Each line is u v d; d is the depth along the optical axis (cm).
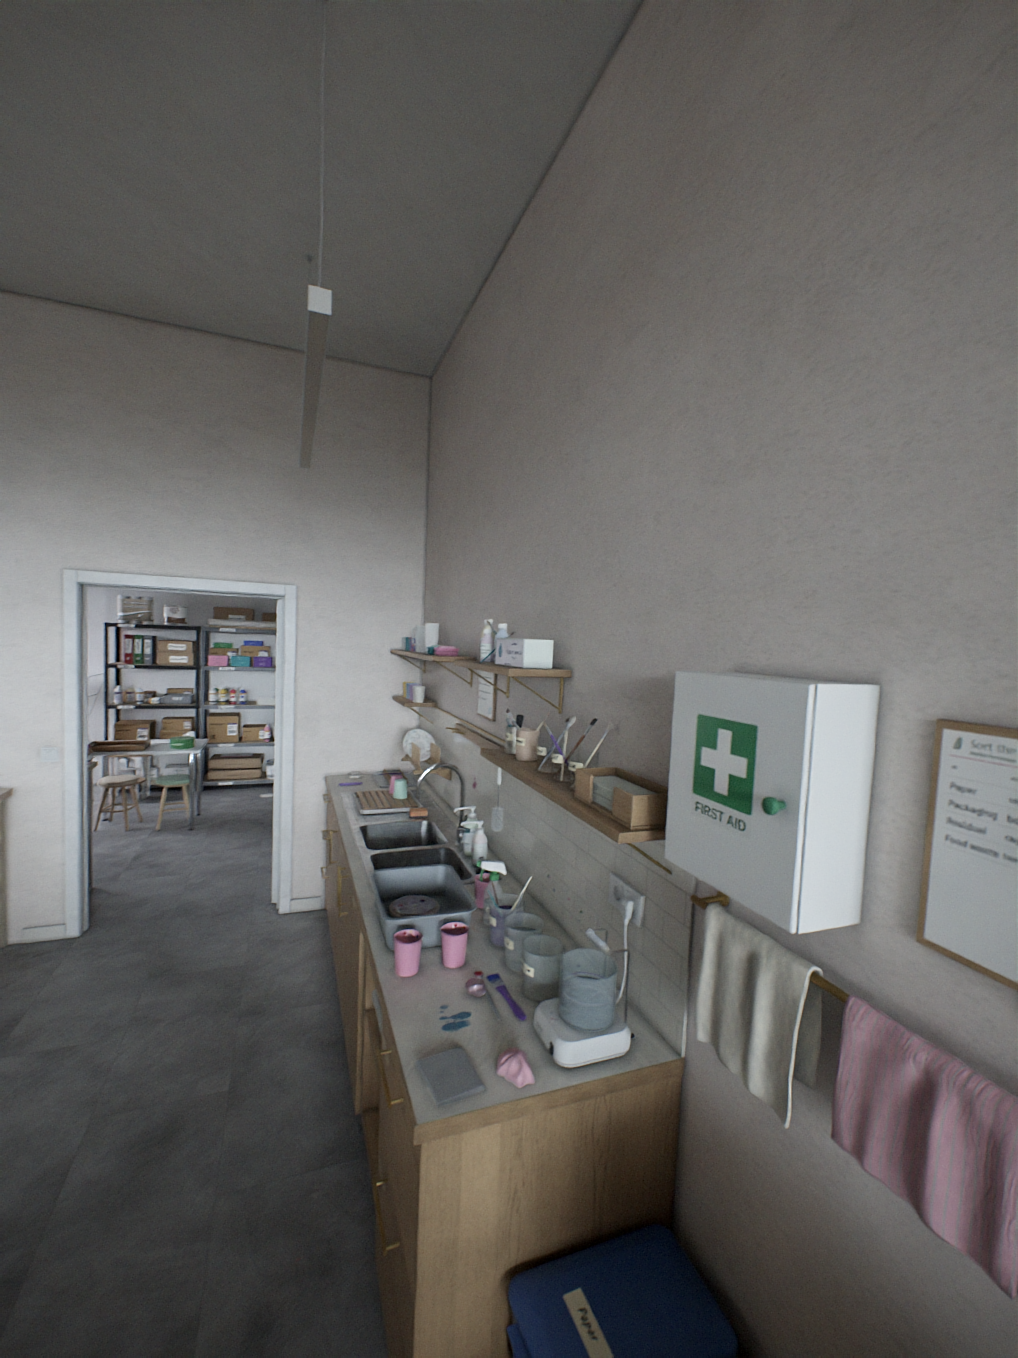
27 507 315.8
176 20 165.8
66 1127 210.5
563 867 188.9
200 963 317.3
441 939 165.7
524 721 224.5
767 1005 99.1
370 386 372.4
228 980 303.0
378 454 377.3
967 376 79.0
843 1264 94.0
